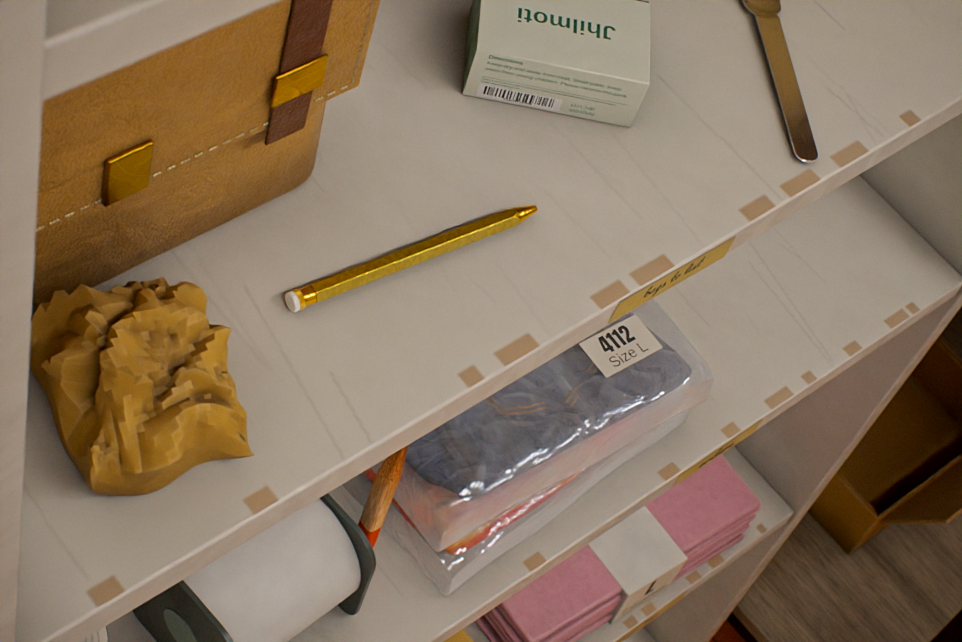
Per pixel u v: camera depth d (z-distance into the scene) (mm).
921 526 2139
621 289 912
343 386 845
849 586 2071
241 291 862
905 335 1541
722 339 1372
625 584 1608
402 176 922
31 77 450
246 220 886
